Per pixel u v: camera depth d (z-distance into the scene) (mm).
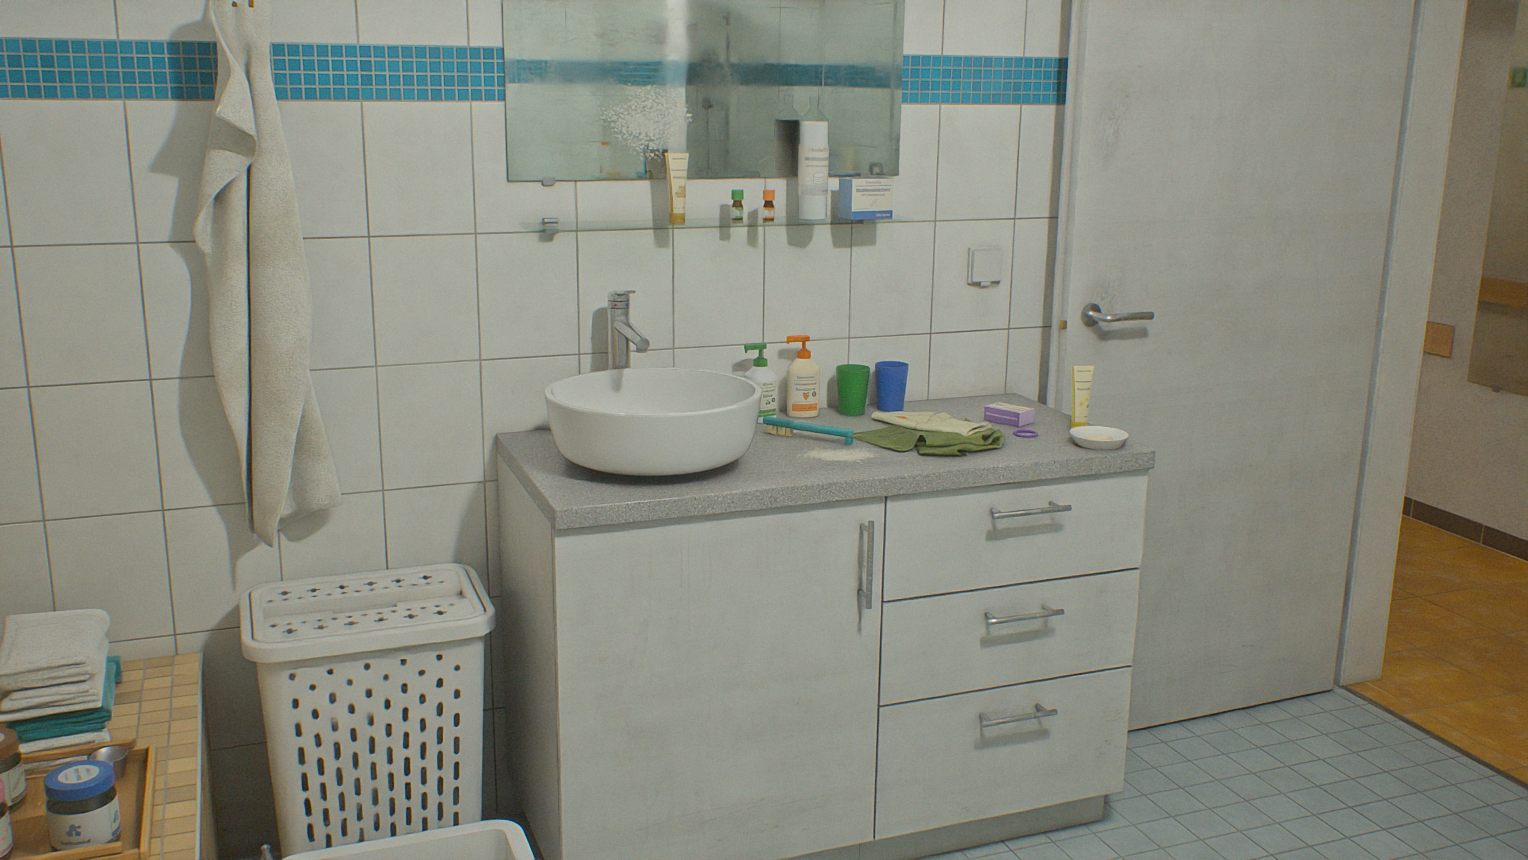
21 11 2358
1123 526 2789
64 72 2401
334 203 2608
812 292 3000
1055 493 2712
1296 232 3279
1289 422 3405
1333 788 3181
